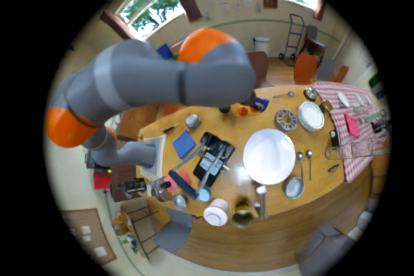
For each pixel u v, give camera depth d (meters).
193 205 0.387
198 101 0.115
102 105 0.055
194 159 0.458
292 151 0.302
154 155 0.527
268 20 0.534
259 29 0.783
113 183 0.625
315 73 0.913
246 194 0.335
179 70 0.070
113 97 0.061
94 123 0.057
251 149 0.377
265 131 0.366
